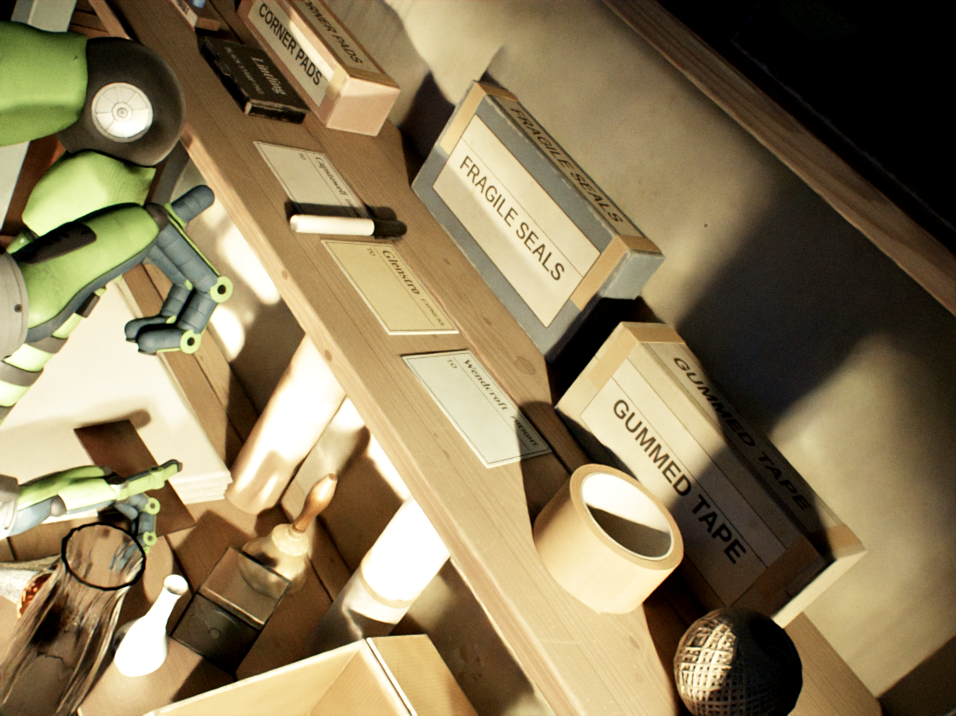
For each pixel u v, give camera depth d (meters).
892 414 0.760
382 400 0.725
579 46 0.956
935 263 0.449
